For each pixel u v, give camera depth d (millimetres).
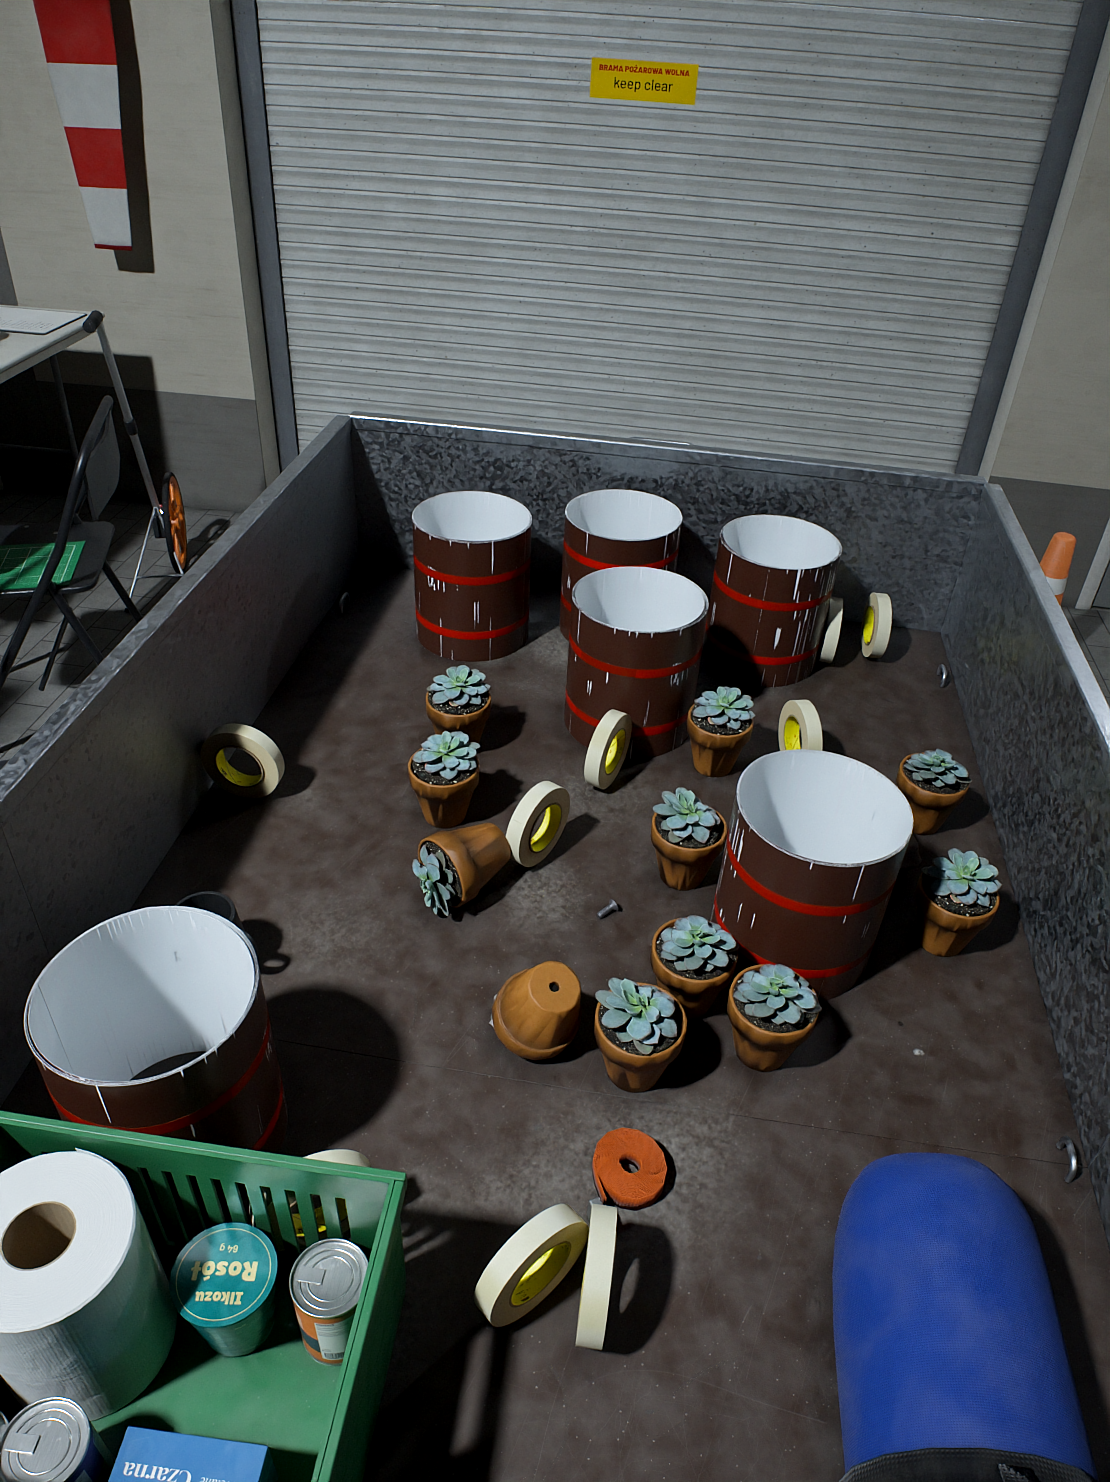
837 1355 943
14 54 2887
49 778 1211
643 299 3183
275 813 1625
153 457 3596
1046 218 2860
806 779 1426
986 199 2871
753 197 2964
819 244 3011
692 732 1703
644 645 1644
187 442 3542
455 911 1476
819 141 2853
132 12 2782
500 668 1990
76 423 3562
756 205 2975
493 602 1935
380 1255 859
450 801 1563
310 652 2004
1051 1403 826
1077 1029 1275
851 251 3010
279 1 2844
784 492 2061
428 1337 1011
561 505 2152
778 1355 1012
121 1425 926
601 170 2984
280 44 2910
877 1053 1312
